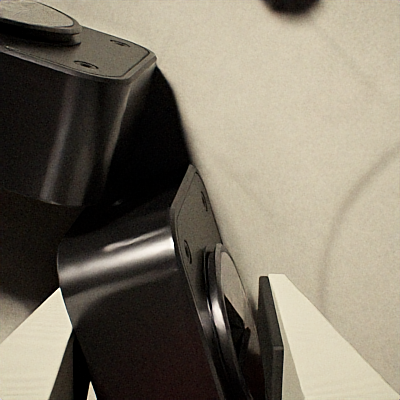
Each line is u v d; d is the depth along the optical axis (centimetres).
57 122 14.9
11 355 14.7
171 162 19.9
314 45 19.0
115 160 16.4
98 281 15.6
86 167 15.3
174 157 19.9
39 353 14.7
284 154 19.6
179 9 19.1
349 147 19.4
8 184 15.3
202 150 19.8
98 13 19.2
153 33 19.2
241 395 16.9
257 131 19.5
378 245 19.9
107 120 15.2
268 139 19.6
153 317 15.6
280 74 19.2
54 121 14.9
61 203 15.3
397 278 20.1
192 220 17.3
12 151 15.1
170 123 19.7
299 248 20.1
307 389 13.6
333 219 19.9
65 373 15.0
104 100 15.0
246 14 19.0
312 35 18.9
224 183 19.9
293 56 19.1
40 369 14.1
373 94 19.1
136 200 18.0
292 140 19.5
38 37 16.0
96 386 16.0
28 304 21.1
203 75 19.4
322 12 18.8
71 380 15.9
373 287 20.2
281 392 16.3
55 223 20.5
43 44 16.0
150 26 19.2
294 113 19.4
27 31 15.9
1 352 14.8
